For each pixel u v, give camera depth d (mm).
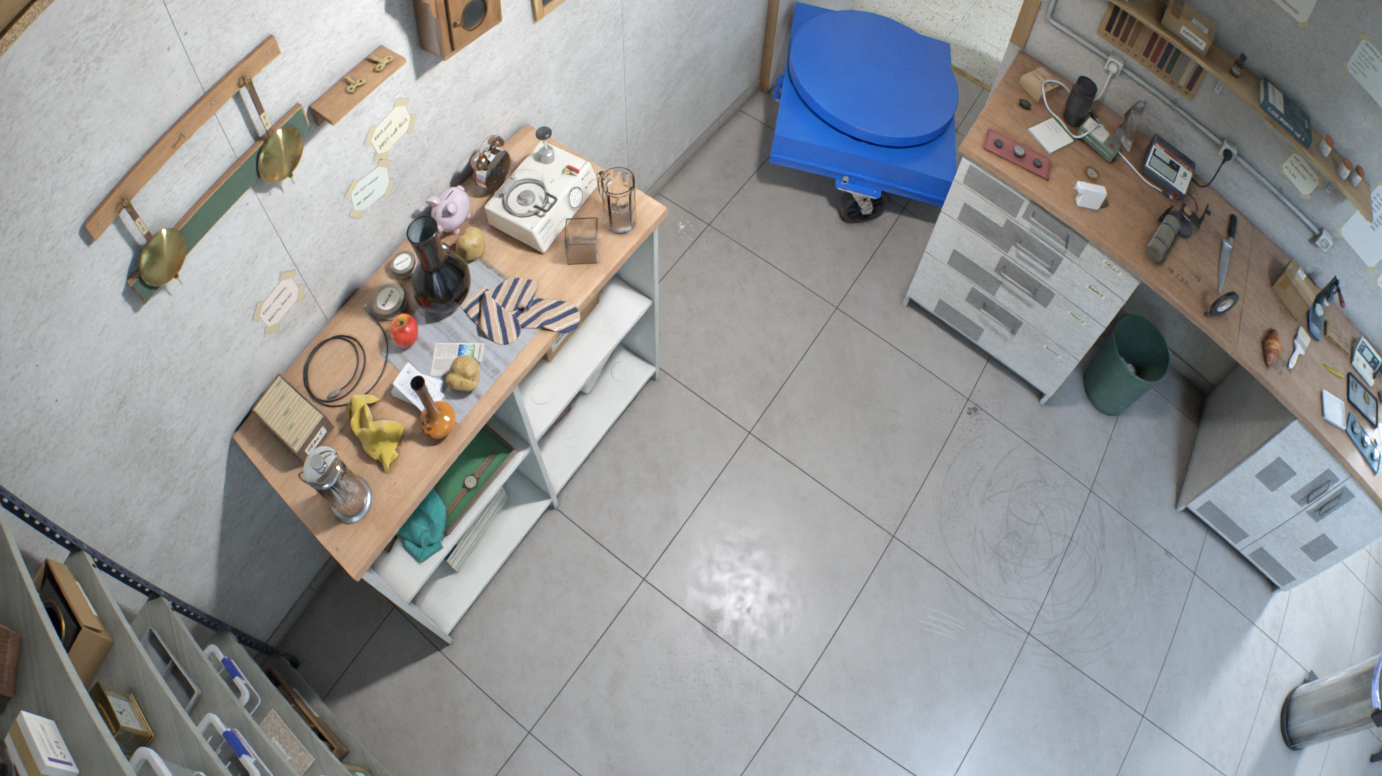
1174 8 1704
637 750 2202
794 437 2665
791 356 2801
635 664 2320
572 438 2535
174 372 1393
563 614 2381
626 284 2341
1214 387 2728
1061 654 2332
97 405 1209
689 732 2231
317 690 2216
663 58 2548
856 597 2427
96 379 1181
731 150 3228
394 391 1713
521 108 2047
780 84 2969
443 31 1491
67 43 785
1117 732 2199
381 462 1635
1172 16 1723
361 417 1653
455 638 2329
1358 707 1679
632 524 2518
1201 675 2268
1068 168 2120
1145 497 2585
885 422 2698
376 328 1792
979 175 2185
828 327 2859
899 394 2747
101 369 1185
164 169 1127
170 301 1296
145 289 1193
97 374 1179
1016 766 2169
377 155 1655
